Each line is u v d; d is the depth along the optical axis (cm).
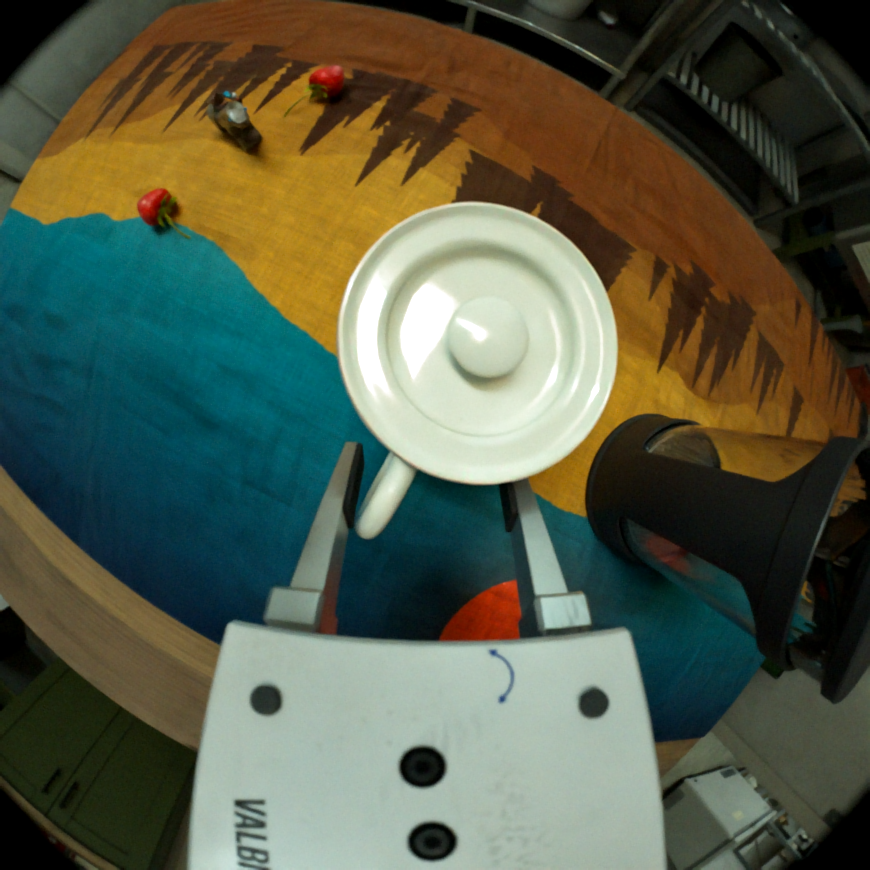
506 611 24.3
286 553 22.2
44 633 20.2
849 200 54.9
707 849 77.8
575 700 5.4
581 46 68.2
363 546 22.7
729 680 30.2
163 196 16.4
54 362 18.3
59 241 16.8
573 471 23.6
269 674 5.5
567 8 58.9
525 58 19.4
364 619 23.3
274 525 21.9
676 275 23.0
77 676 72.4
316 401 21.3
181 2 55.8
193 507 21.1
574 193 21.5
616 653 6.0
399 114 19.4
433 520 22.9
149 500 20.7
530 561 9.8
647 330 23.2
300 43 17.2
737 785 126.9
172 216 18.5
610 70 72.2
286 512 21.9
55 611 20.3
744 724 102.4
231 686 5.2
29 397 18.1
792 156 72.1
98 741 55.8
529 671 5.9
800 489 8.6
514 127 20.4
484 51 19.1
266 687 5.2
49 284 17.2
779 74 35.9
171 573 21.4
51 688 57.6
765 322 24.6
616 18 61.5
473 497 23.1
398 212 20.5
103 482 20.0
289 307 20.5
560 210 21.5
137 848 28.4
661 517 15.9
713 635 28.1
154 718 22.6
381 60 18.4
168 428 20.4
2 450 17.9
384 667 5.9
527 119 20.4
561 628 8.0
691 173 22.2
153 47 14.1
